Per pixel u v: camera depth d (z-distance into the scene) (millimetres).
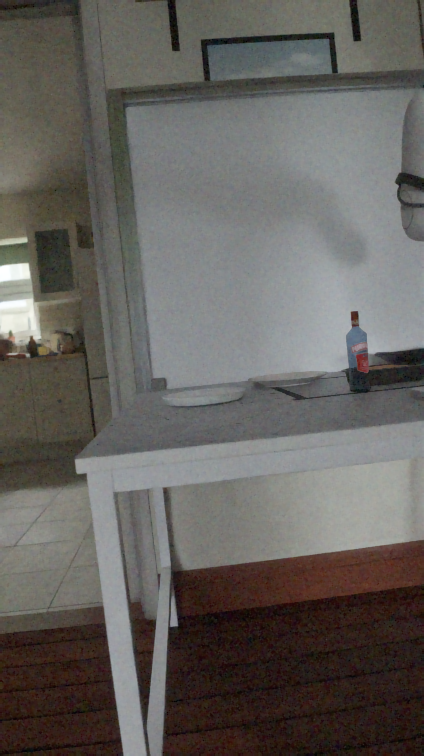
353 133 1526
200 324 1535
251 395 1117
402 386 1002
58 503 3099
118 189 1458
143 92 1453
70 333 4843
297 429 650
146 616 1649
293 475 1651
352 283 1554
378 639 1405
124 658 630
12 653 1508
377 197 1542
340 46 1577
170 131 1495
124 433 758
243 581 1645
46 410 4810
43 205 4944
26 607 1796
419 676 1230
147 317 1524
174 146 1498
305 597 1661
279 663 1346
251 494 1646
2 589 1959
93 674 1373
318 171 1527
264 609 1635
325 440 617
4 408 4476
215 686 1278
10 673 1406
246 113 1504
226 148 1507
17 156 4042
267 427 687
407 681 1218
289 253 1537
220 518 1645
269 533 1658
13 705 1267
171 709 1207
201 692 1260
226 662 1374
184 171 1504
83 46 1529
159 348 1532
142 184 1500
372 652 1349
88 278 4378
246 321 1542
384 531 1682
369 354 1570
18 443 4494
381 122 1529
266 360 1553
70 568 2107
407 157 689
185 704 1221
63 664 1431
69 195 4953
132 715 635
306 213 1533
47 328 5019
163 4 1536
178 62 1550
